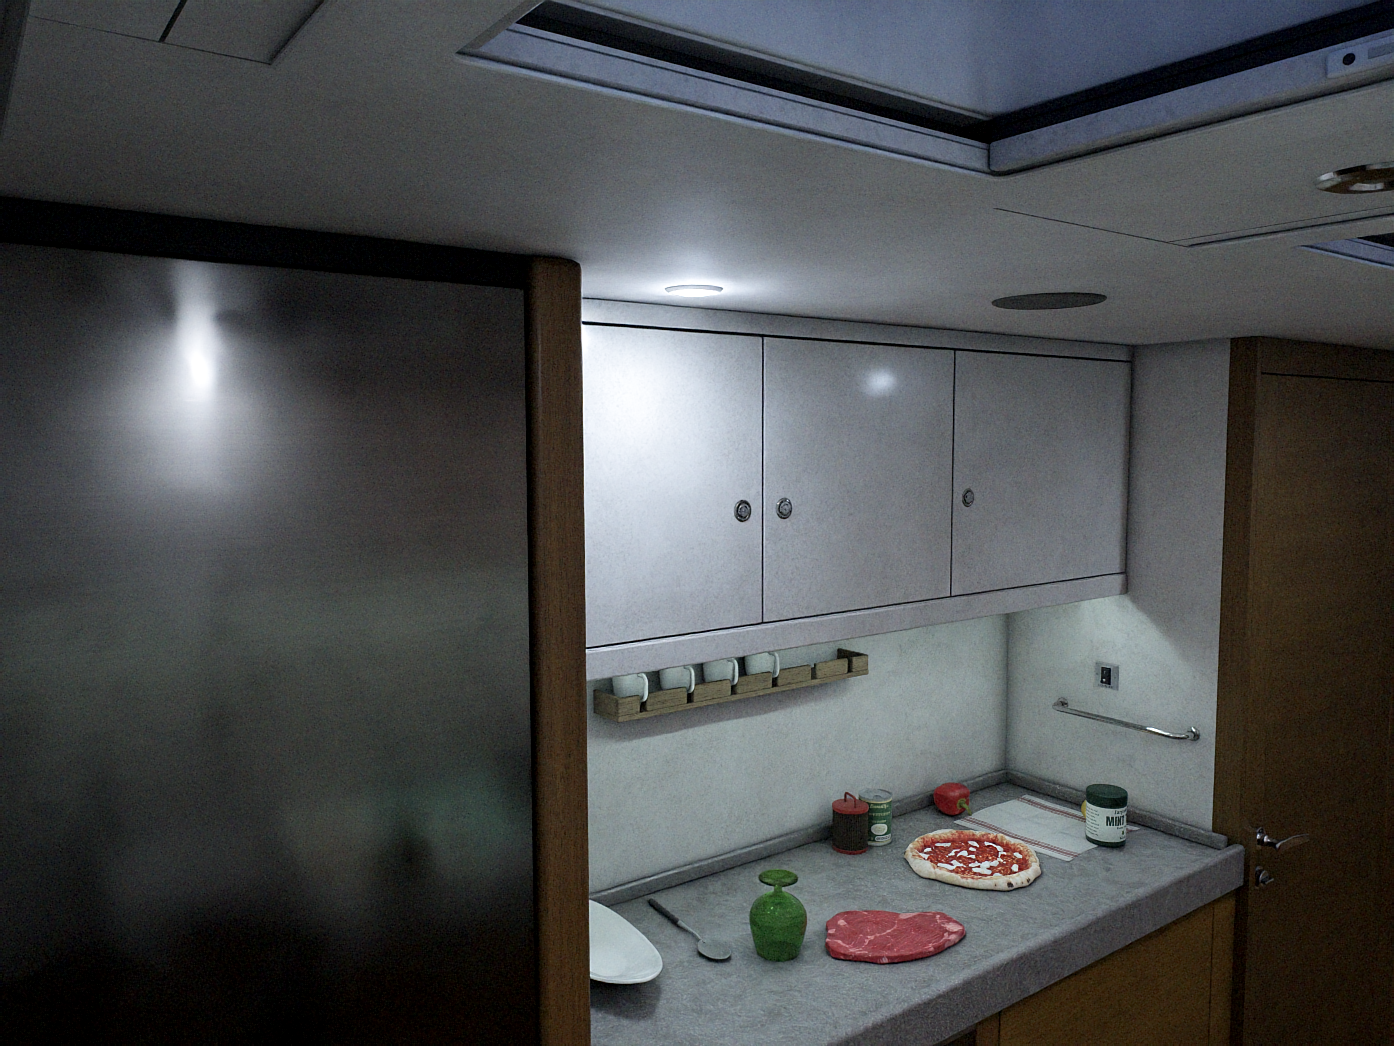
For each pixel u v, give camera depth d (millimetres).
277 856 1066
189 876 1017
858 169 797
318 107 662
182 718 1004
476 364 1161
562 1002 1266
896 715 2523
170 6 507
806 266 1286
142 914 994
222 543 1016
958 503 2097
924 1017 1669
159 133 717
